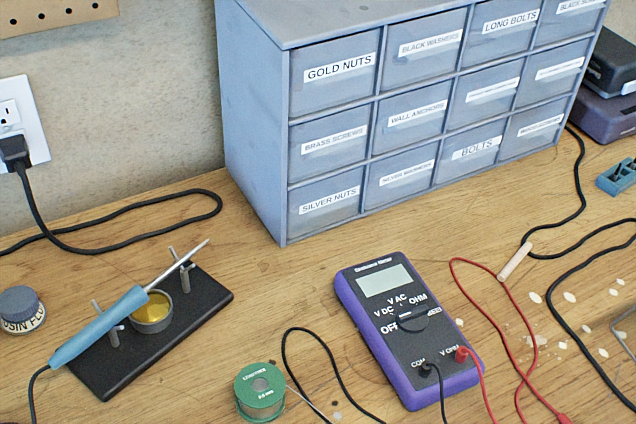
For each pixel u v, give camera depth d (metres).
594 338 0.717
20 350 0.669
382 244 0.798
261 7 0.641
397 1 0.664
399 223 0.825
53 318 0.699
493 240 0.813
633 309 0.697
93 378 0.638
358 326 0.698
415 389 0.623
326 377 0.666
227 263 0.764
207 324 0.703
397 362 0.644
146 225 0.800
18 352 0.668
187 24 0.746
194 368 0.665
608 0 0.796
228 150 0.843
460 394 0.660
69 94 0.729
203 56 0.783
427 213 0.840
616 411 0.656
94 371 0.643
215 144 0.879
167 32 0.740
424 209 0.845
